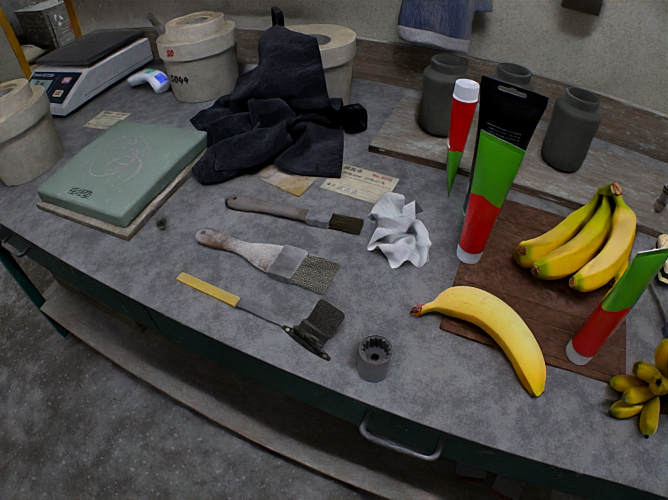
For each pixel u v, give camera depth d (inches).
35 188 26.32
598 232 18.25
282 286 19.78
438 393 15.92
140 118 32.41
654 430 12.71
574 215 19.68
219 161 25.12
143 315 24.27
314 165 26.08
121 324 45.95
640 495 15.11
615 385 14.55
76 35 46.58
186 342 23.95
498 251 20.92
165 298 19.32
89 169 24.62
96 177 23.92
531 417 14.94
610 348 16.63
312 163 26.24
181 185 25.38
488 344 17.21
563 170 24.93
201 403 39.51
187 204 24.13
